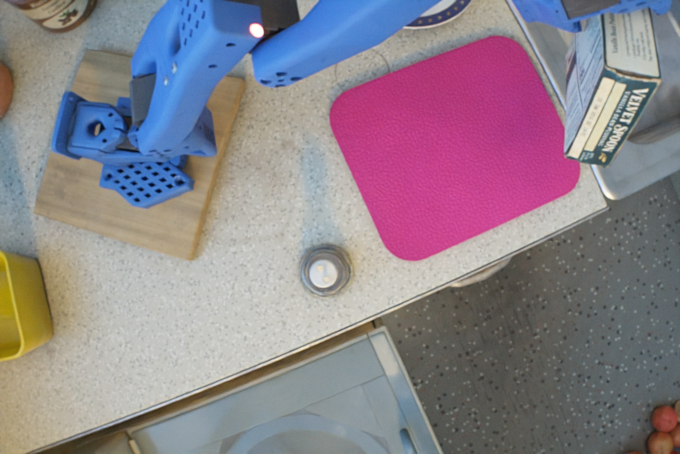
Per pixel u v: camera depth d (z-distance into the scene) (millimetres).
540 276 1264
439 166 404
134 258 406
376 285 406
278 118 411
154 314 405
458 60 408
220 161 404
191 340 404
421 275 406
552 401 1251
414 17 173
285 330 404
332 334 404
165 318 404
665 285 1264
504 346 1257
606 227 1270
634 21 227
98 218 394
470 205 403
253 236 407
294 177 409
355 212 408
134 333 404
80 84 398
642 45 218
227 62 195
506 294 1263
